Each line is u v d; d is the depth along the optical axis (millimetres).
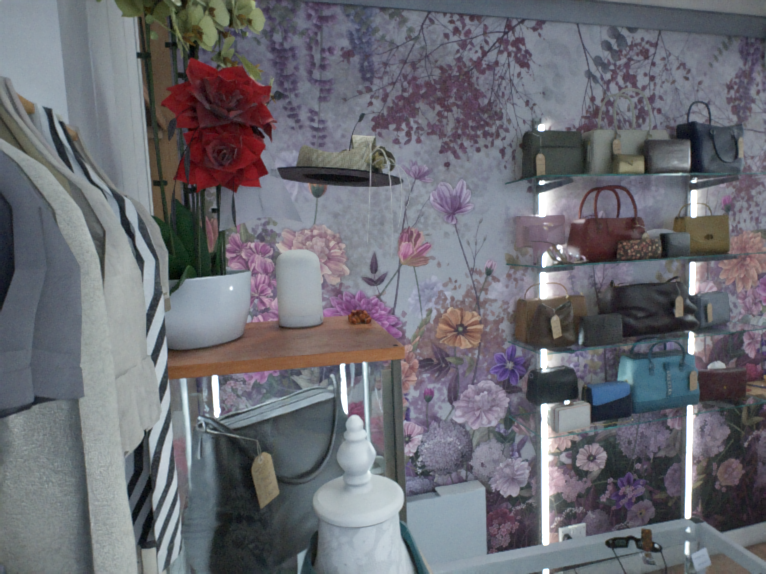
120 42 957
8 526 302
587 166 2176
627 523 2591
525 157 2130
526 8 2184
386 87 2069
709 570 2636
